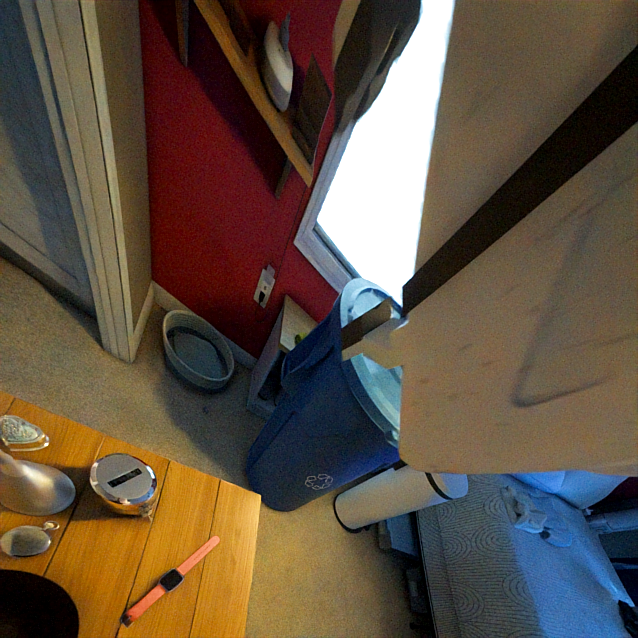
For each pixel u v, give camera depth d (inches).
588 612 66.19
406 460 4.64
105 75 29.56
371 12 3.22
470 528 63.27
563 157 2.15
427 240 3.07
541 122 2.36
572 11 2.19
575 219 2.36
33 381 40.99
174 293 55.66
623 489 105.28
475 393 3.28
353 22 3.36
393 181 41.83
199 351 55.81
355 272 49.53
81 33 25.85
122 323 43.53
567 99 2.26
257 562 53.04
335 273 49.40
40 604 12.55
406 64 36.05
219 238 47.72
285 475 45.94
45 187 35.13
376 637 65.54
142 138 40.05
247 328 59.40
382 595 71.54
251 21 34.92
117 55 31.58
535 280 2.60
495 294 2.81
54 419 15.18
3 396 14.33
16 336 41.71
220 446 56.23
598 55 2.16
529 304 2.67
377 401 27.78
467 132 2.64
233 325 59.24
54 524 13.76
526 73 2.36
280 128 34.91
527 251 2.57
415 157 40.38
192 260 50.71
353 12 3.34
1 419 13.48
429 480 48.64
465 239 2.72
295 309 52.90
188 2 34.64
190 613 16.04
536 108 2.36
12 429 13.42
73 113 28.44
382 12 3.25
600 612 70.05
